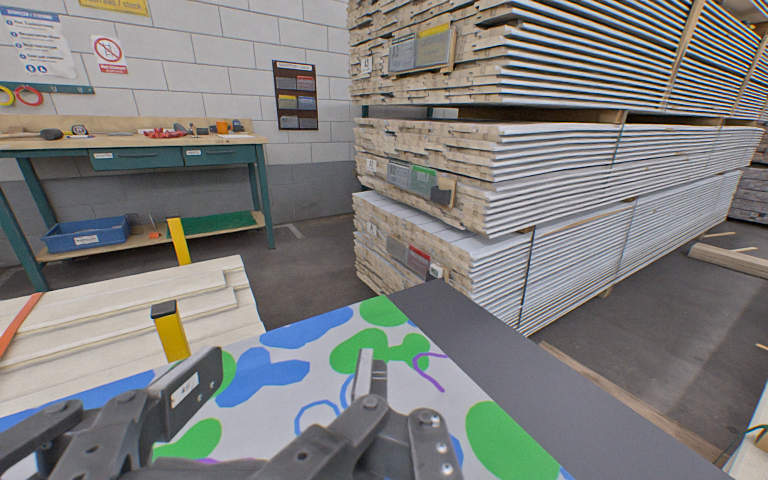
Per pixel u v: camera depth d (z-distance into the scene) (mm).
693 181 2373
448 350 489
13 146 1481
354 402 99
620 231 1745
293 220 3071
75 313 862
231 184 2635
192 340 840
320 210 3195
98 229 2043
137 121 2122
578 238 1439
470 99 917
